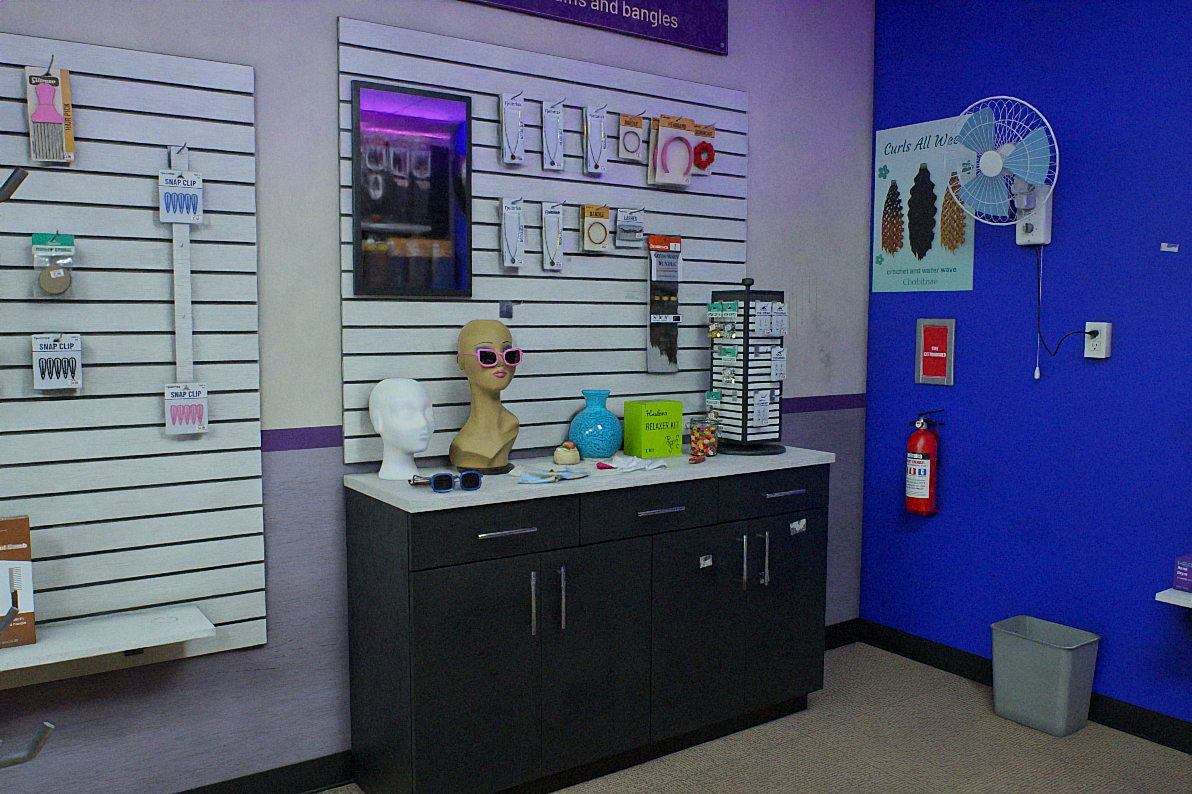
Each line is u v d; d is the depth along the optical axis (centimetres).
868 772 284.7
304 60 254.6
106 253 229.1
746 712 305.2
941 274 362.1
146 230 233.8
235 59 244.5
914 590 378.7
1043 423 331.4
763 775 283.0
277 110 251.6
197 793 251.7
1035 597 336.4
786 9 353.7
